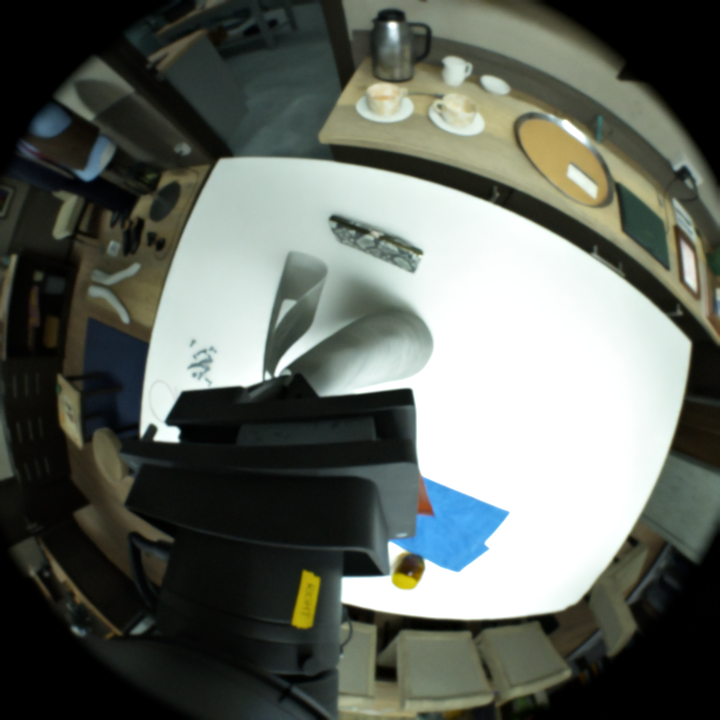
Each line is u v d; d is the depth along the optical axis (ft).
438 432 1.798
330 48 4.339
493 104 1.484
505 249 1.705
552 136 1.417
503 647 2.490
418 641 3.043
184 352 2.013
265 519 0.171
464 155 1.556
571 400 1.666
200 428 0.278
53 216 4.107
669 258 1.281
